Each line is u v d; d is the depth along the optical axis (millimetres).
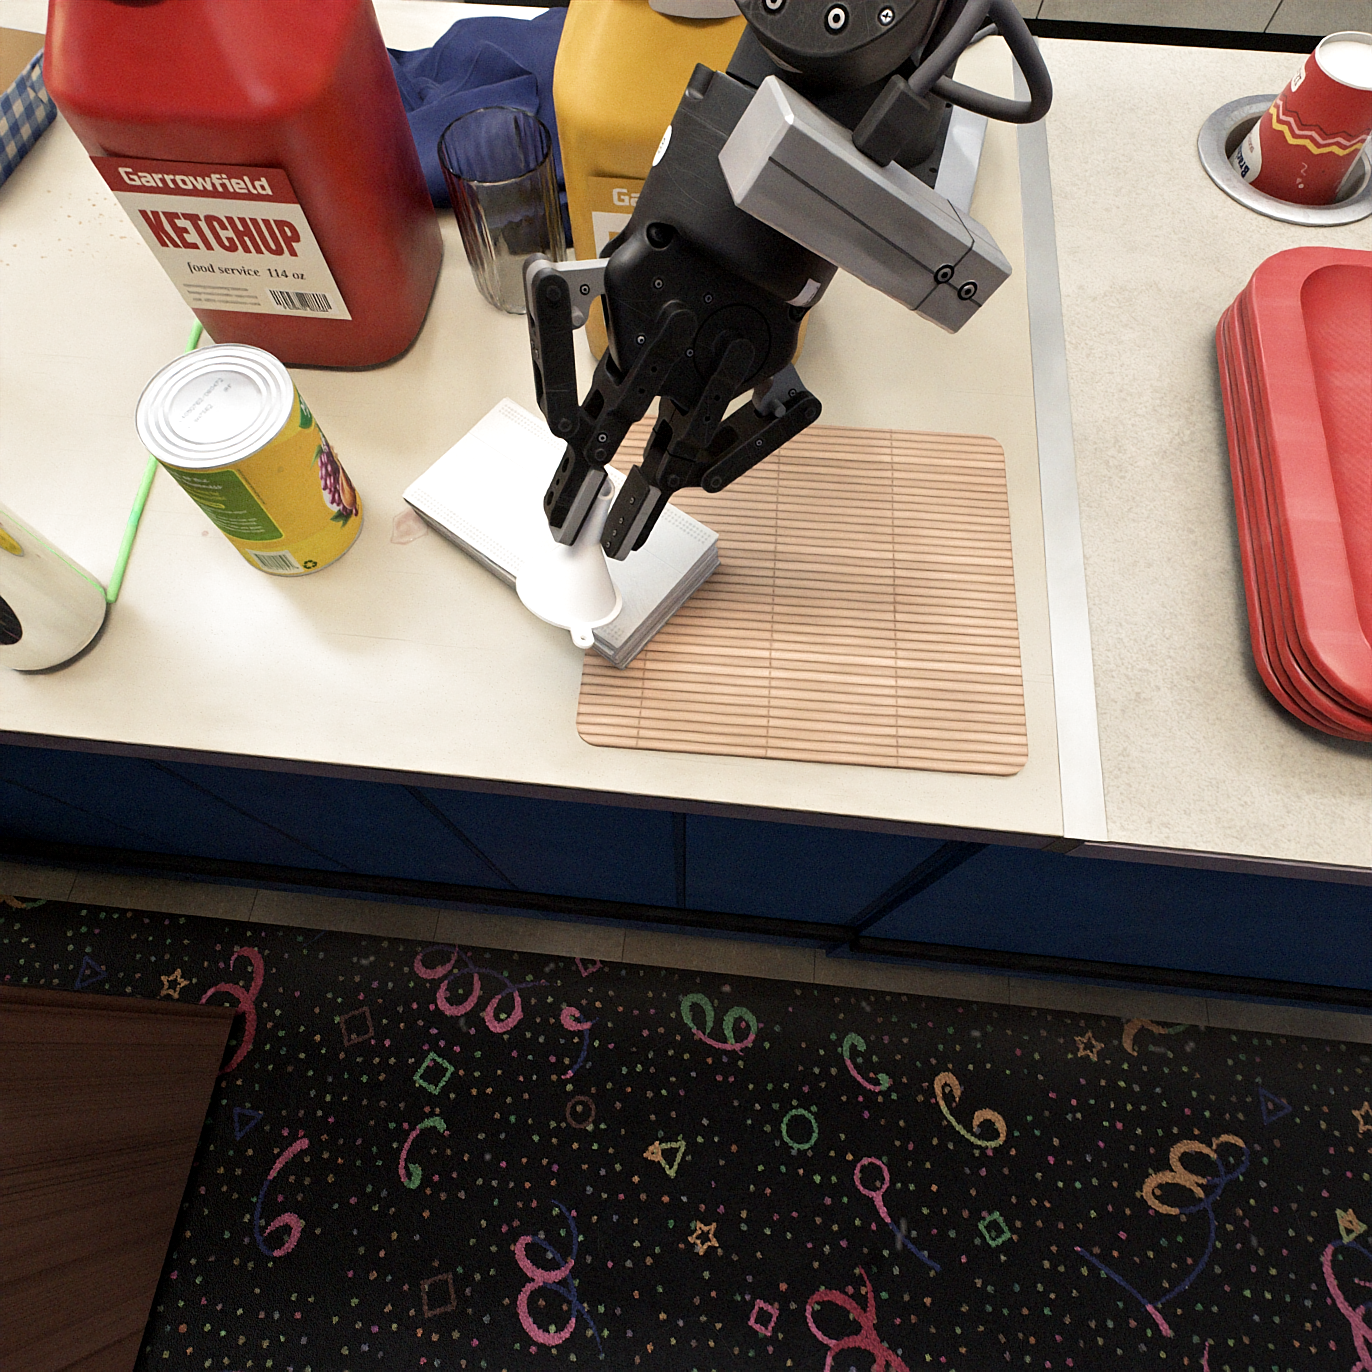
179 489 524
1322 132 585
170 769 676
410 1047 1327
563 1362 1173
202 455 410
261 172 429
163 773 691
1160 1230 1230
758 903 966
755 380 342
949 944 1034
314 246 467
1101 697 469
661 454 363
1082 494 521
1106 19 2123
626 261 298
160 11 386
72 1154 978
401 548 507
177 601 494
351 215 468
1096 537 509
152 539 510
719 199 278
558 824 711
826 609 486
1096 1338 1181
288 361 553
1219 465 528
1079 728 462
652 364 318
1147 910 733
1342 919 687
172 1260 1220
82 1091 984
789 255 287
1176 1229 1230
